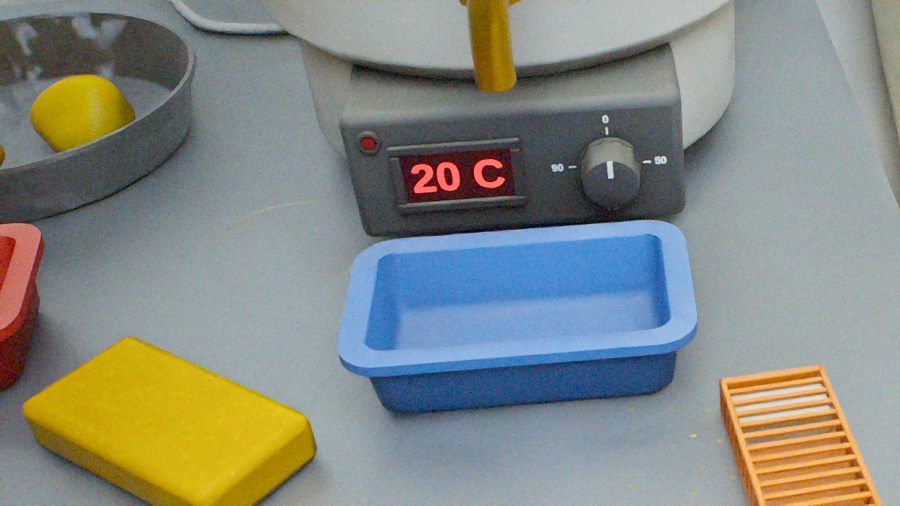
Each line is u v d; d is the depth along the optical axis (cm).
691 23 49.3
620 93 46.9
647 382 43.3
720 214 52.7
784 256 50.3
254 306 48.8
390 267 46.1
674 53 50.9
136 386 42.2
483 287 46.9
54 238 52.9
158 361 43.2
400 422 43.4
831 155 56.1
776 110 59.5
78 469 42.1
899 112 78.9
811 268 49.6
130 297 49.5
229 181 56.0
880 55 78.2
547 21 46.0
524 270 46.7
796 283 48.8
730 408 41.3
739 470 40.9
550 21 46.0
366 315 43.0
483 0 39.9
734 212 52.8
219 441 40.0
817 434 41.8
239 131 59.5
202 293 49.5
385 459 42.0
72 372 42.9
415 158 47.2
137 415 41.1
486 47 40.1
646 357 42.5
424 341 46.1
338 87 51.3
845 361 45.1
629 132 47.5
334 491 40.9
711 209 53.1
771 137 57.5
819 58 63.4
